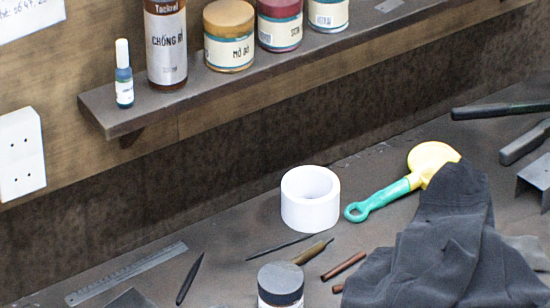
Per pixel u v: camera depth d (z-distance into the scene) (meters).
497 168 2.072
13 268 1.826
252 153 2.013
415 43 2.087
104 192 1.871
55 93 1.716
